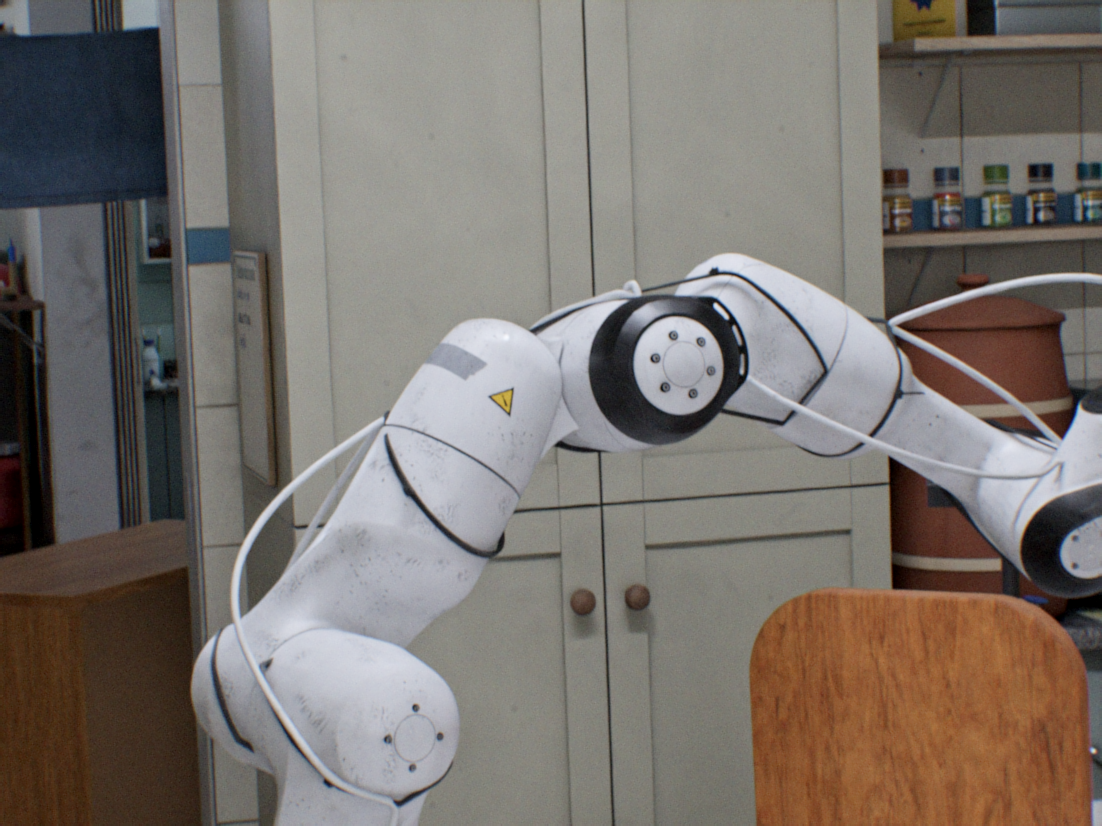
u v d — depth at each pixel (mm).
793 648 1782
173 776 4709
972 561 3372
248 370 3298
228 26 3367
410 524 1685
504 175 3131
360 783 1598
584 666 3204
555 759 3212
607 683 3224
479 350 1728
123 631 4565
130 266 6925
